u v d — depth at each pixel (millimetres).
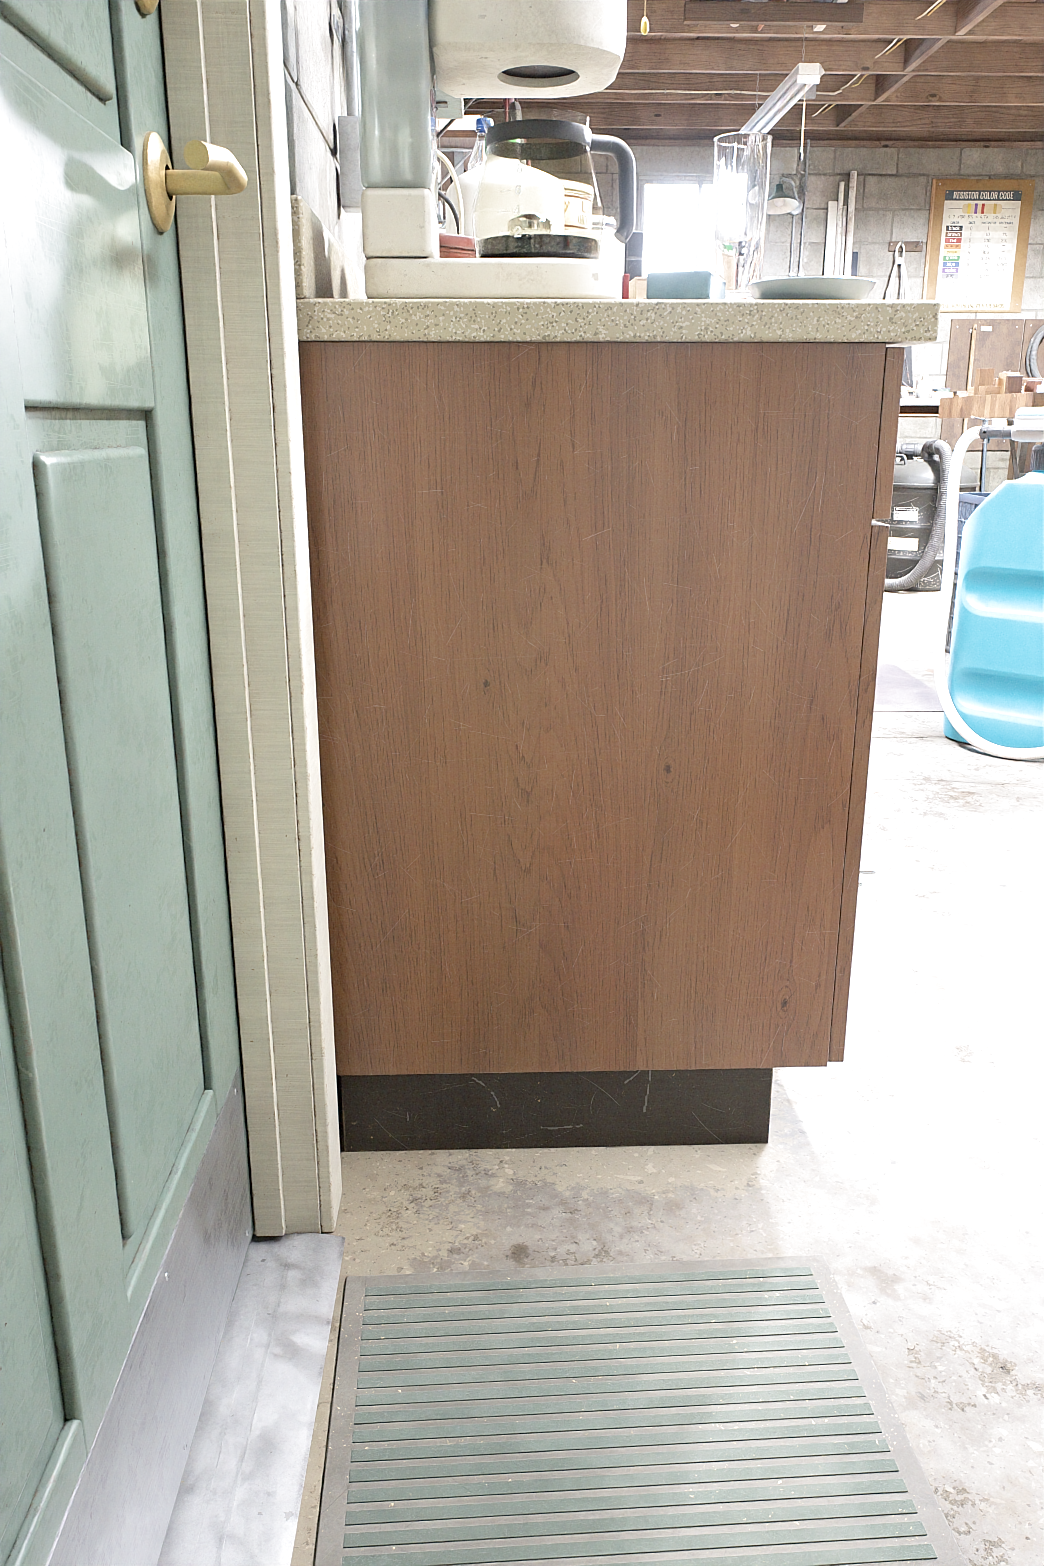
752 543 1180
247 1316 1108
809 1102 1467
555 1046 1333
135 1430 799
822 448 1155
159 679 888
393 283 1131
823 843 1273
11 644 606
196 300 953
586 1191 1297
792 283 1137
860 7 4421
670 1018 1328
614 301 1100
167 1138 897
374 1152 1367
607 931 1295
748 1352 1065
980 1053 1581
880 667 4076
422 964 1299
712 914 1293
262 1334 1086
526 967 1304
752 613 1200
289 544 1028
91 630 736
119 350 793
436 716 1219
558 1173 1328
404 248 1122
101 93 777
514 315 1100
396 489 1153
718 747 1239
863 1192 1295
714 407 1141
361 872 1266
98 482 752
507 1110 1359
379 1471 943
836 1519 903
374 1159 1354
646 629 1201
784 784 1253
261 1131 1172
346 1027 1318
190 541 976
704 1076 1355
